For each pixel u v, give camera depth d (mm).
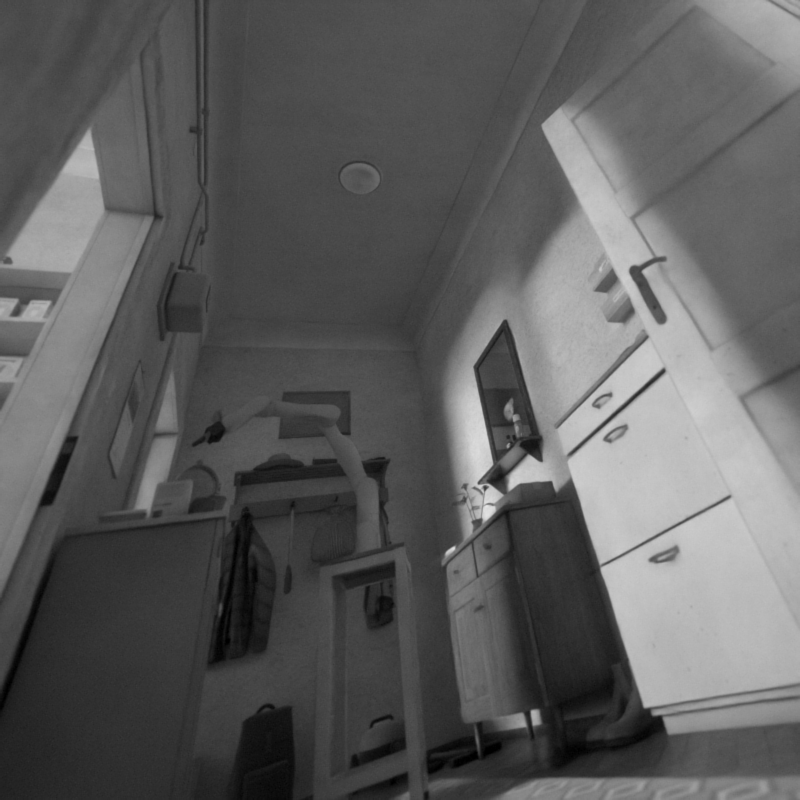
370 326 4733
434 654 3267
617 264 1567
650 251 1503
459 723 3073
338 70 2843
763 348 1167
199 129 2475
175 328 2434
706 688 1258
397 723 2440
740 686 1177
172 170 2210
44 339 1522
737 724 1223
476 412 3423
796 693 1081
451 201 3815
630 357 1667
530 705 1758
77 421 1408
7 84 356
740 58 1562
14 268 2026
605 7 2557
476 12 2795
